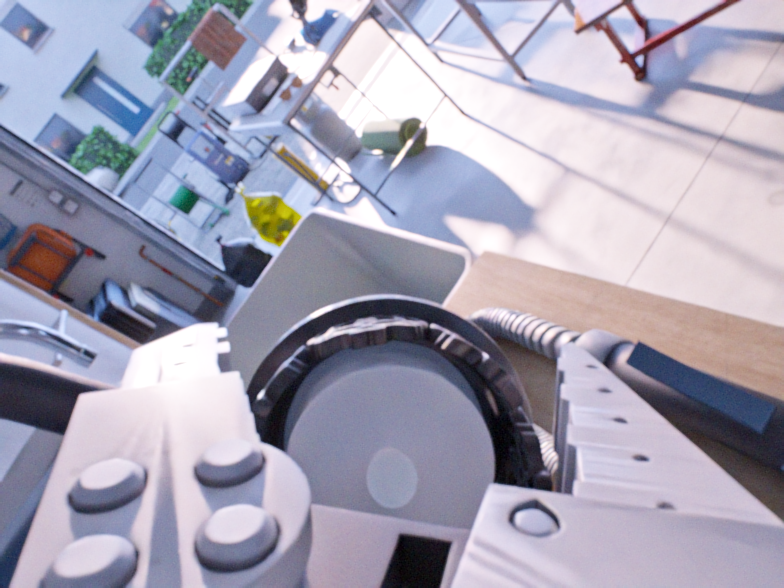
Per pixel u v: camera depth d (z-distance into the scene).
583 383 0.095
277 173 4.901
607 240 1.773
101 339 1.851
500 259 0.576
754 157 1.555
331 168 3.977
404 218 2.806
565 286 0.493
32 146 3.385
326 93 5.187
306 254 1.130
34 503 0.246
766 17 1.806
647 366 0.325
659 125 1.885
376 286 1.201
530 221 2.094
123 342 1.757
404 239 0.794
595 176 1.974
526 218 2.120
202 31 5.376
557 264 1.873
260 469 0.054
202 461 0.052
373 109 4.021
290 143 5.135
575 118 2.242
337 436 0.098
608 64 2.281
